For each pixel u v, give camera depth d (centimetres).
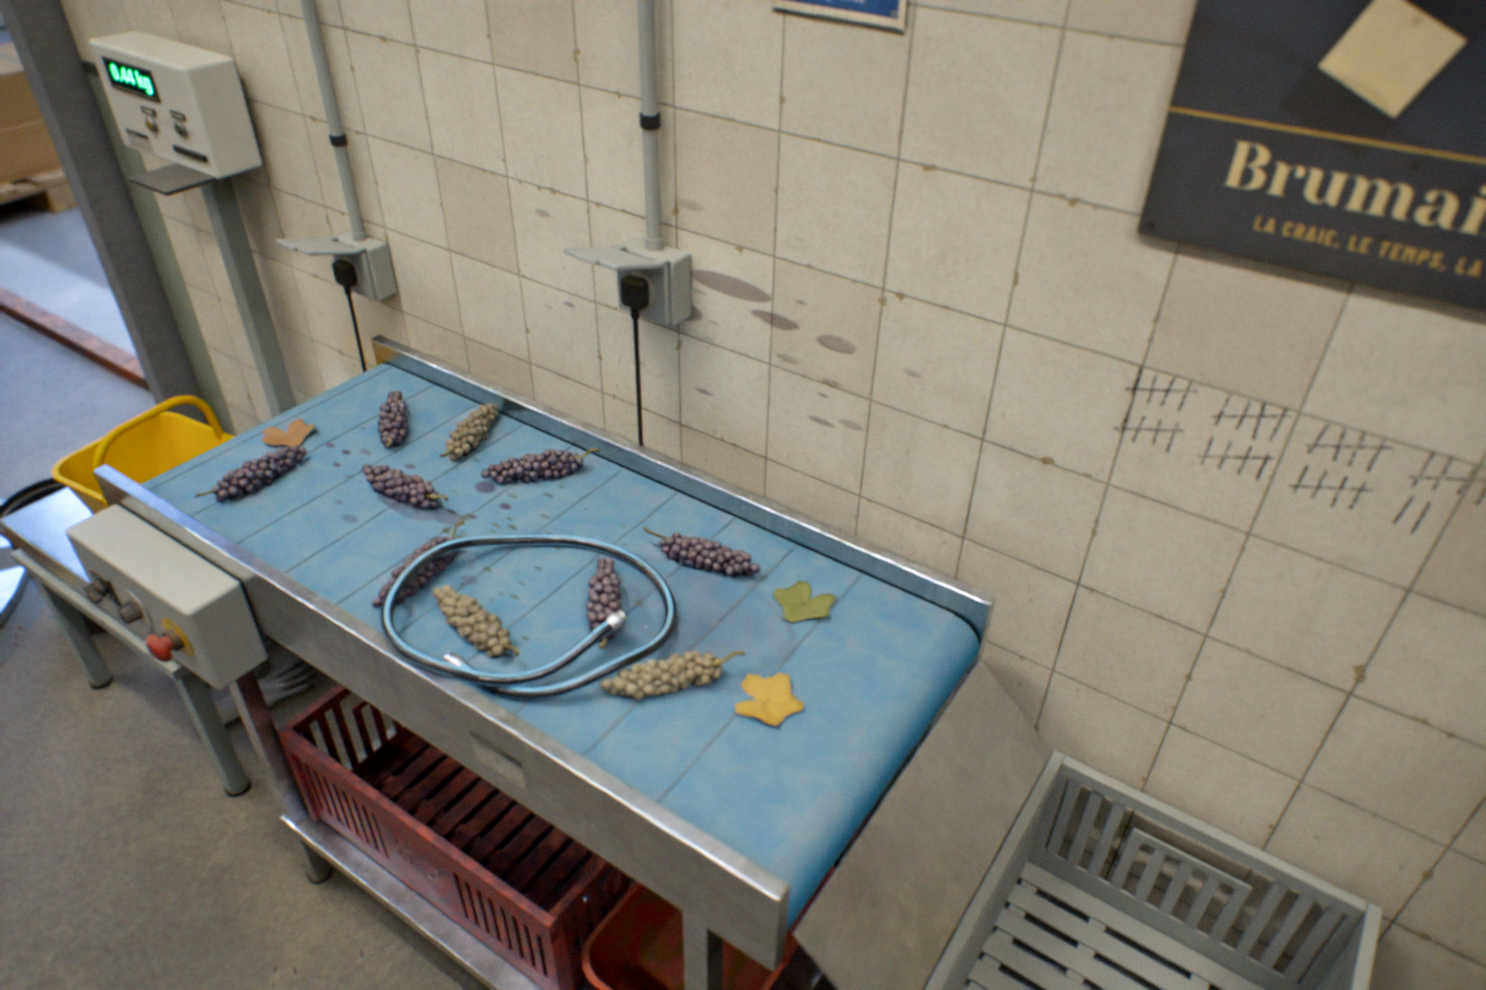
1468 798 109.5
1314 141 86.7
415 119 151.2
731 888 94.4
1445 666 103.7
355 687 123.7
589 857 175.5
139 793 206.0
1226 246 94.8
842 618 124.3
